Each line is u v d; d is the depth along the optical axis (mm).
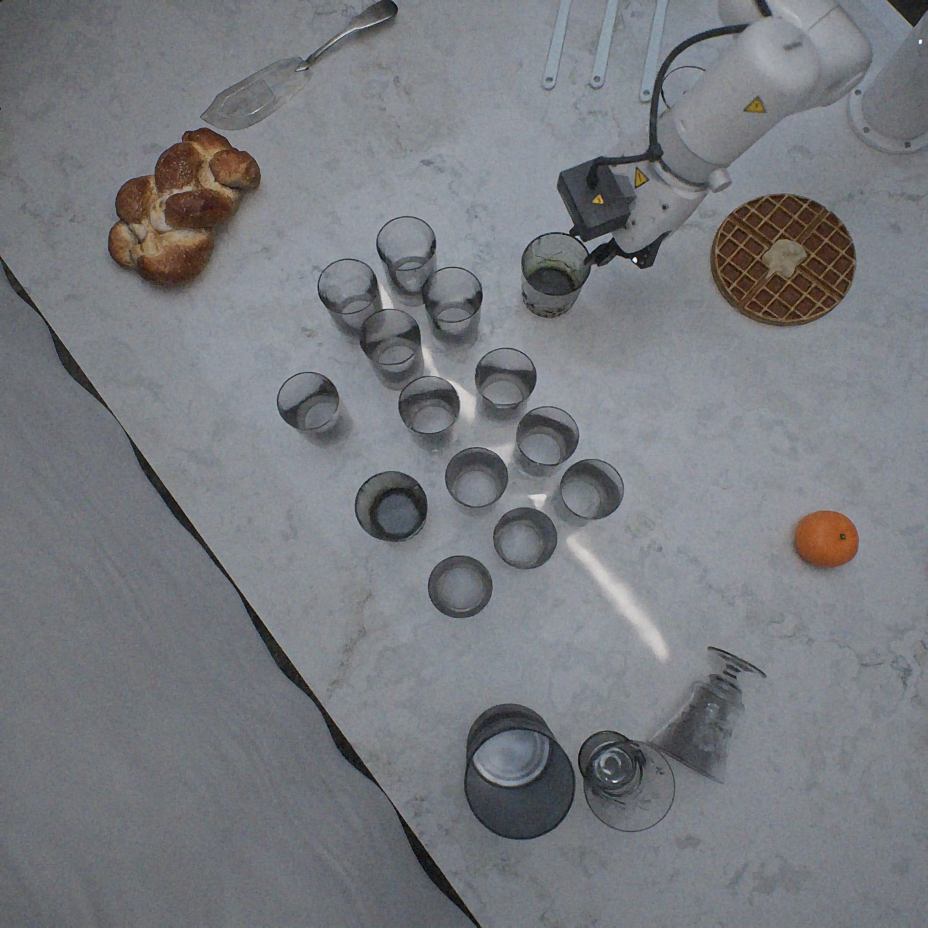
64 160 1098
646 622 985
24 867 356
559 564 998
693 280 1054
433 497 1014
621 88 1100
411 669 981
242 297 1062
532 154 1087
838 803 947
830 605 984
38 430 776
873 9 1115
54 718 469
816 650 975
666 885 936
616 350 1041
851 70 693
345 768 932
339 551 1006
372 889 712
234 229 1077
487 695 974
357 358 1045
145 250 1024
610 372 1036
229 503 1018
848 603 984
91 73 1119
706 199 1072
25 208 1088
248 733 713
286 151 1094
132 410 1040
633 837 945
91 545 683
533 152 1087
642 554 998
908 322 1039
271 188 1086
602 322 1047
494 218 1073
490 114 1097
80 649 546
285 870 598
